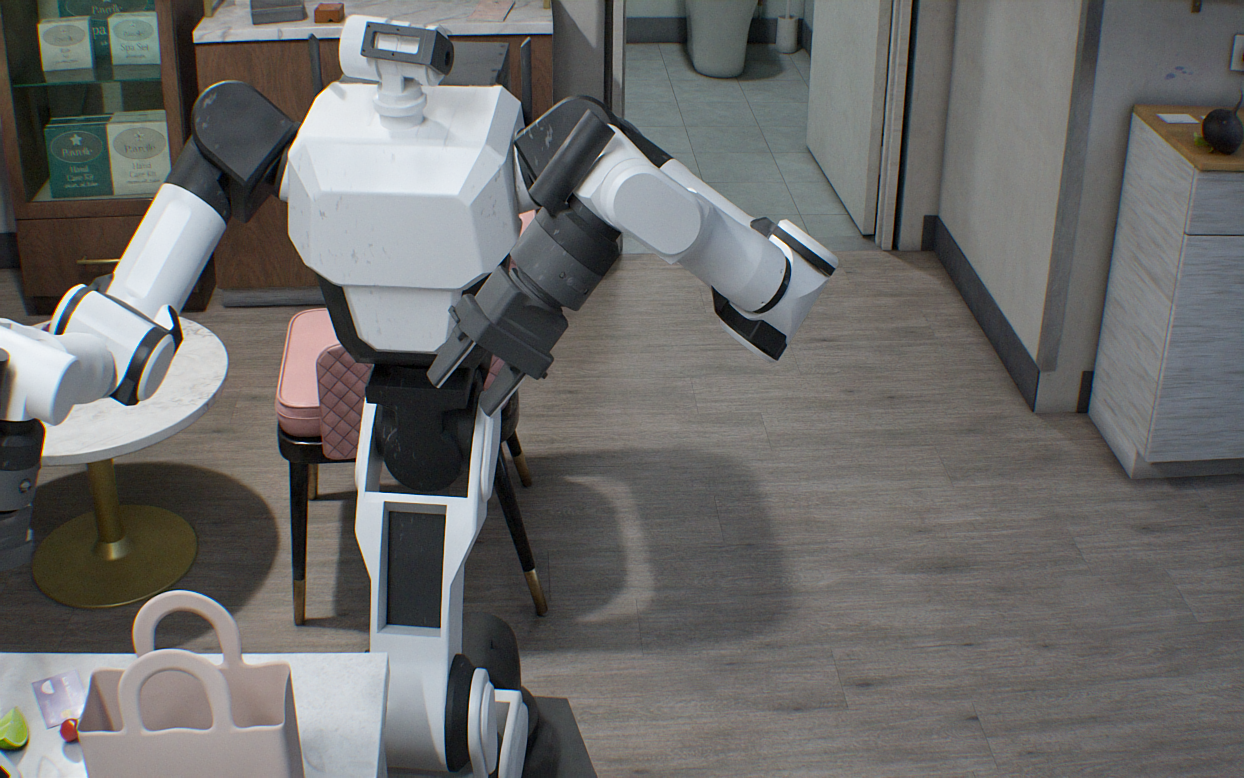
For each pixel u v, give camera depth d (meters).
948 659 2.882
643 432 3.648
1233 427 3.376
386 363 1.782
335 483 3.406
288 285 4.148
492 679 2.281
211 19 3.912
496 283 1.414
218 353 3.030
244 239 4.077
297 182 1.621
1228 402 3.345
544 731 2.425
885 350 4.067
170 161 3.939
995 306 4.064
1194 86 3.419
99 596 2.965
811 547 3.224
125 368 1.539
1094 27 3.336
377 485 1.900
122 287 1.583
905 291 4.413
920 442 3.630
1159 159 3.281
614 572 3.129
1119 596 3.067
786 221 1.564
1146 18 3.337
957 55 4.372
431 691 1.792
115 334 1.541
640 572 3.131
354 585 3.060
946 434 3.667
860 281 4.468
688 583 3.100
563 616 2.990
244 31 3.815
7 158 3.887
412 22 3.872
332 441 2.749
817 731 2.694
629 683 2.808
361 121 1.640
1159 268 3.300
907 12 4.354
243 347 4.000
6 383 1.290
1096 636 2.945
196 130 1.624
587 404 3.766
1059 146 3.541
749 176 5.237
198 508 3.293
